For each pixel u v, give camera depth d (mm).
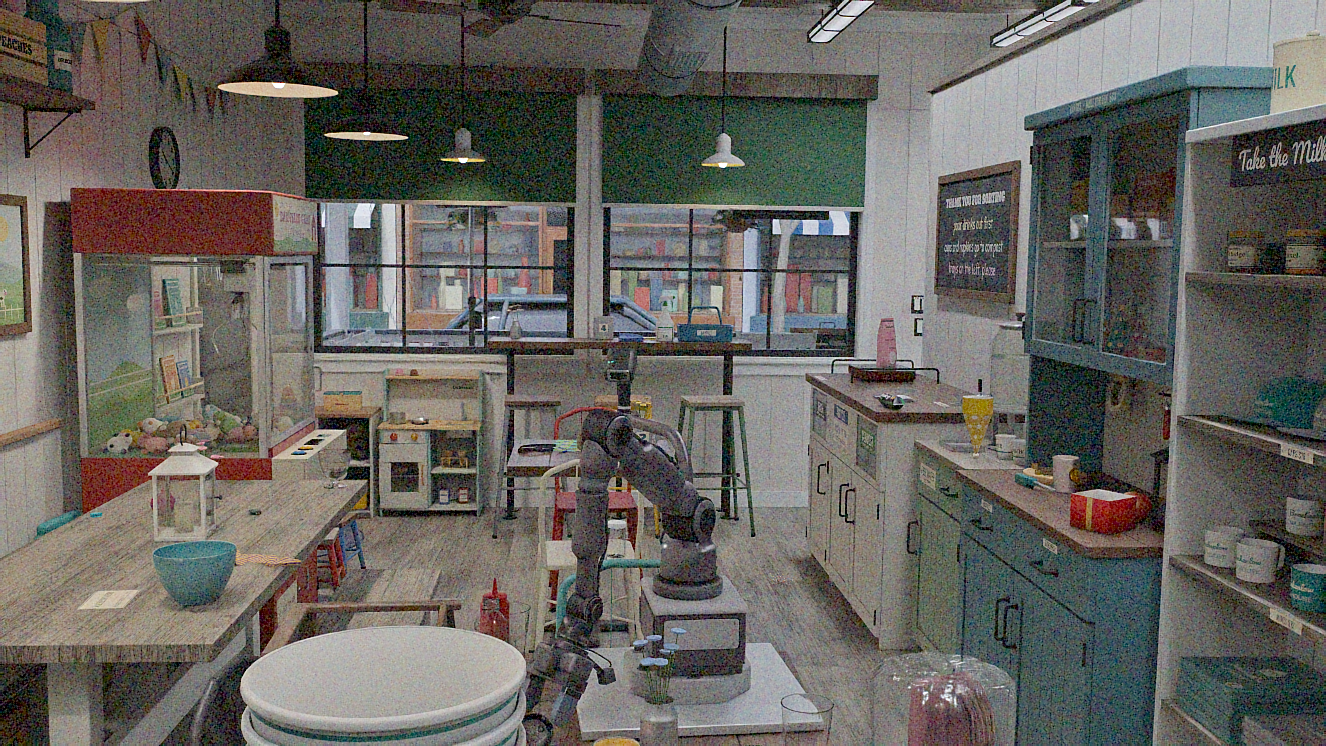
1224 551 2780
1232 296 2852
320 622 3598
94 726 2721
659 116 7197
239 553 3215
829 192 7302
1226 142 2782
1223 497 2901
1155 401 3644
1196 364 2863
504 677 427
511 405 6588
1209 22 3398
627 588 4690
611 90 7089
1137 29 3842
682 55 5209
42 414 4240
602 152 7193
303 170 7117
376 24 7075
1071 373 3977
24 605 2740
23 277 4063
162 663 4287
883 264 7410
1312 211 2843
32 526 4059
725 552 6343
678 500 2148
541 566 4304
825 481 5810
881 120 7319
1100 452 4011
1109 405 3824
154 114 5318
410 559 6112
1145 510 3217
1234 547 2776
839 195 7308
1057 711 3207
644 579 2313
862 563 5058
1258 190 2830
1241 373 2872
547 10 7113
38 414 4209
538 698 2026
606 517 2027
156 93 5341
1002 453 4231
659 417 7417
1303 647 2881
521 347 6922
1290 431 2501
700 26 4652
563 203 7199
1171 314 2975
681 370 7382
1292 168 2405
